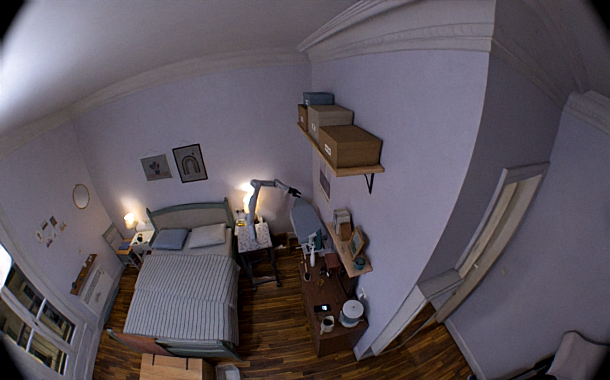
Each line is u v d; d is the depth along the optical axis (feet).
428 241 2.637
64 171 4.907
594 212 1.326
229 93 7.272
